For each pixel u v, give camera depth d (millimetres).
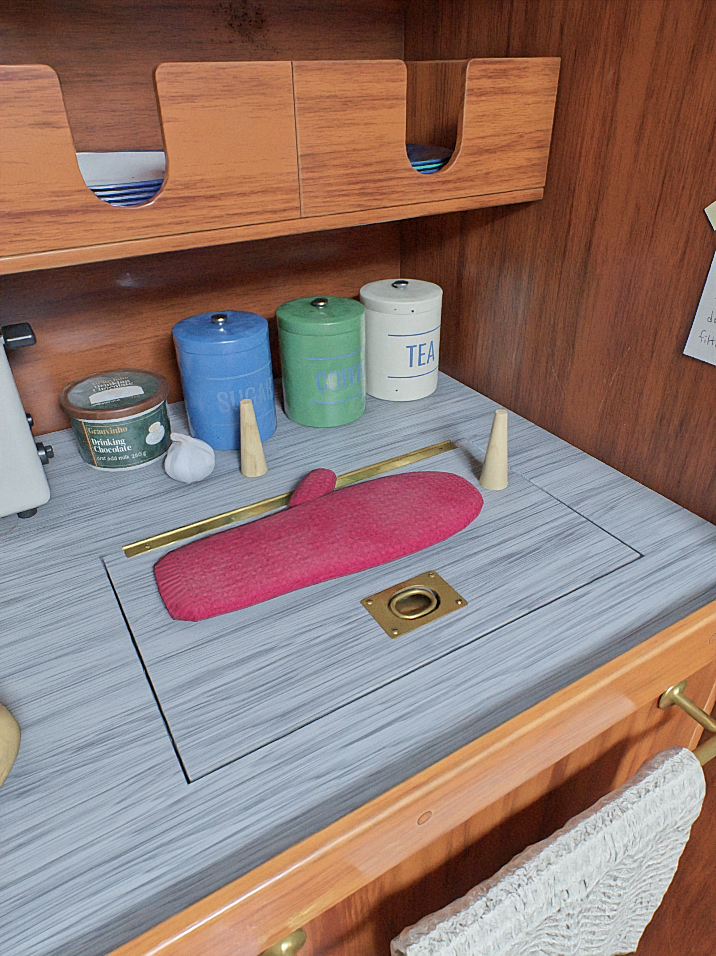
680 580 521
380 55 754
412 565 542
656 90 517
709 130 491
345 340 701
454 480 605
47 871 339
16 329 587
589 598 506
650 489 633
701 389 557
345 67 487
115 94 639
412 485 596
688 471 592
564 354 682
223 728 411
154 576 536
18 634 483
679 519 591
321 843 328
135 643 485
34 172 418
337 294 870
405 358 775
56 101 406
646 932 846
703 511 590
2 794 376
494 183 604
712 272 519
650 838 458
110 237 458
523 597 508
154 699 432
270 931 333
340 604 504
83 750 399
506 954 402
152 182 467
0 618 497
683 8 482
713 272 518
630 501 616
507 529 582
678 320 558
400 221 868
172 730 411
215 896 308
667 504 611
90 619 495
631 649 434
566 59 580
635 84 531
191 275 758
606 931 514
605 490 632
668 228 542
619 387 632
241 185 488
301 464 683
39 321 697
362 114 510
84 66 616
